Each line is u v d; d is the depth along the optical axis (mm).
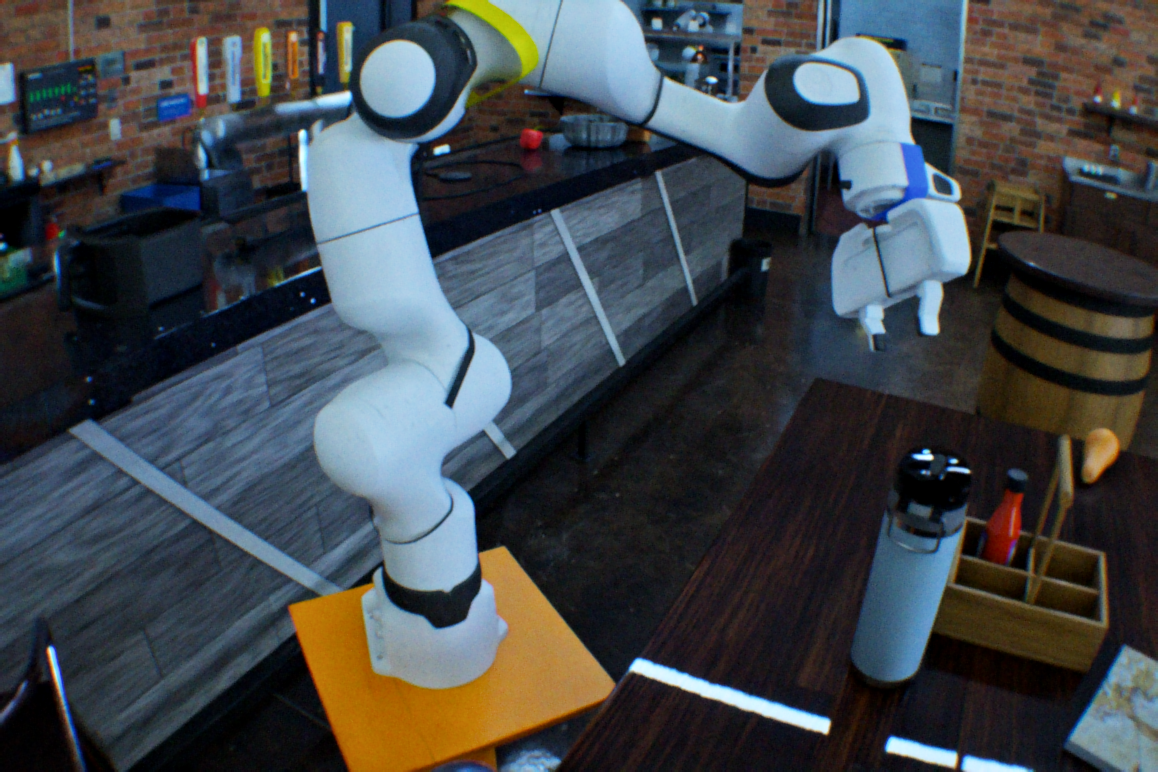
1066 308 2306
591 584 2379
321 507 2023
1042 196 4814
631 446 3141
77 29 3489
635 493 2840
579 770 699
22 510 1201
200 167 4492
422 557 860
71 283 1310
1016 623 806
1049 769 658
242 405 1707
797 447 1269
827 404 1411
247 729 1755
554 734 1840
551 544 2555
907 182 752
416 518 829
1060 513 749
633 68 757
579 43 716
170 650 1594
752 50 5881
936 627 861
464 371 834
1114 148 4771
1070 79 4801
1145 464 1213
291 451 1883
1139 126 4650
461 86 703
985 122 5241
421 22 683
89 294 1272
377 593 972
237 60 2180
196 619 1662
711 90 5962
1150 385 3816
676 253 3988
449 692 920
